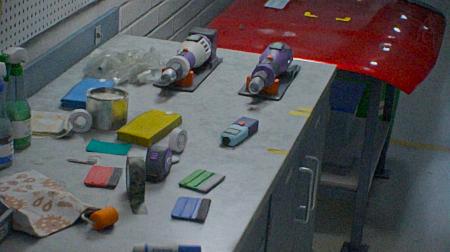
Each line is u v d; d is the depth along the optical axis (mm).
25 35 2692
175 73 2856
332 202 4409
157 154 2310
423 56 3740
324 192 3941
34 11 2723
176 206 2197
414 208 4413
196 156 2478
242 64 3177
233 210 2217
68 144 2490
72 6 2976
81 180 2303
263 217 2416
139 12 3638
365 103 4742
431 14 4250
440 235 4190
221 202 2250
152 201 2229
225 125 2683
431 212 4388
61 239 2039
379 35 3798
